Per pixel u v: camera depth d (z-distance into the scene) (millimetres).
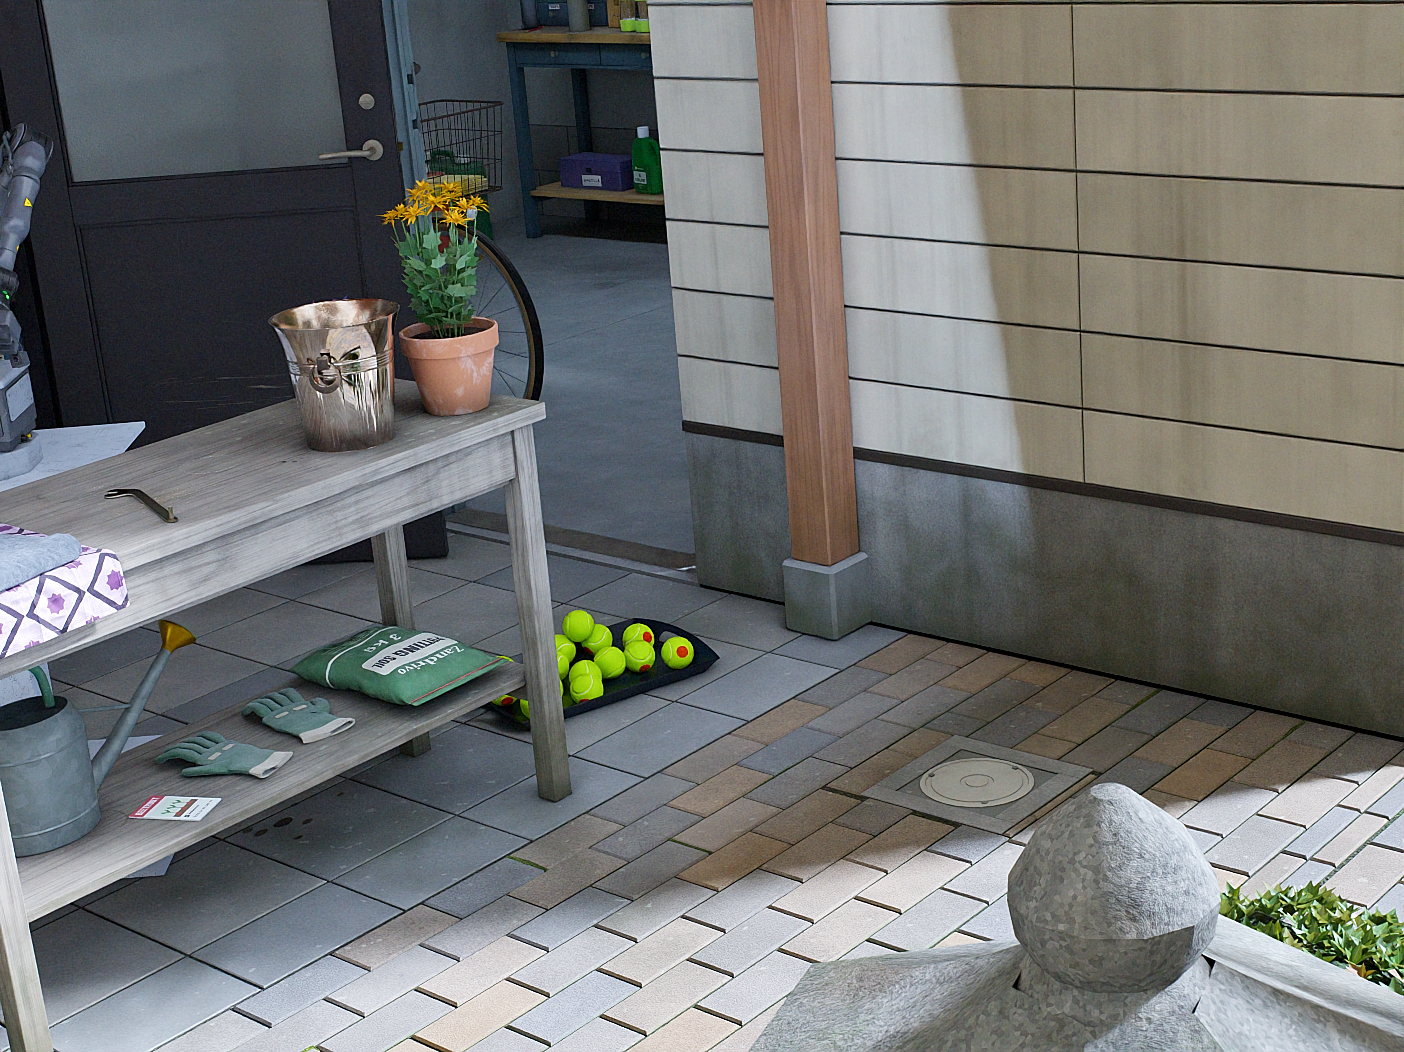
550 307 7991
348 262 5185
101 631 3238
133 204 5165
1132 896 1302
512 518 3878
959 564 4549
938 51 4216
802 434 4581
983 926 3477
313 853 3915
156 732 4501
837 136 4433
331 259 5185
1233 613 4151
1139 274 4070
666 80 4688
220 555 3381
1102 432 4224
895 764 4072
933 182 4313
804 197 4395
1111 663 4370
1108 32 3967
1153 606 4265
